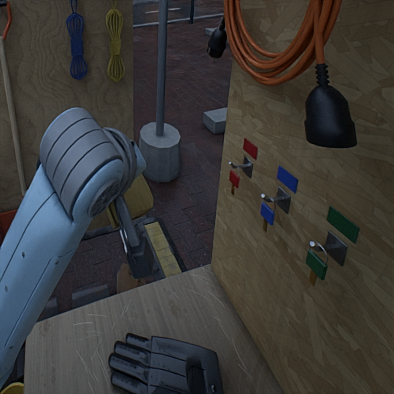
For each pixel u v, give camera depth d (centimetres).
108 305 69.6
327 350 44.8
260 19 49.5
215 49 56.6
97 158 22.4
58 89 129.6
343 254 40.0
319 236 43.3
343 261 40.3
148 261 26.8
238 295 65.3
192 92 384.2
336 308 42.4
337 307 42.2
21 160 130.3
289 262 49.5
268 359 58.3
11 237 26.7
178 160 235.0
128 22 128.2
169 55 540.3
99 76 132.6
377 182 35.1
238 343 61.8
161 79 223.6
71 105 133.6
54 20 119.9
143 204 44.0
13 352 29.5
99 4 122.5
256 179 54.8
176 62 500.9
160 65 220.2
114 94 137.4
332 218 40.9
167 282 73.4
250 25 51.9
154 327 65.0
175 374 55.2
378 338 37.3
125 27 128.5
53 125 24.9
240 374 57.7
